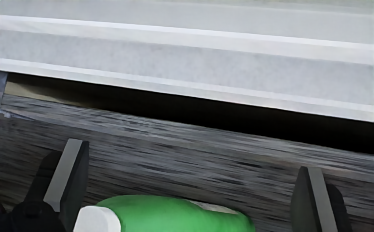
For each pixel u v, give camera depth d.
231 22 0.418
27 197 0.170
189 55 0.475
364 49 0.375
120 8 0.464
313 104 0.428
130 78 0.499
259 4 0.412
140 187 0.649
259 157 0.537
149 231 0.425
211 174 0.616
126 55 0.502
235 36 0.417
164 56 0.486
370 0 0.377
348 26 0.380
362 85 0.409
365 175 0.483
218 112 0.730
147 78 0.490
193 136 0.557
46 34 0.548
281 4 0.404
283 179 0.581
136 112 0.975
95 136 0.690
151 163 0.650
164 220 0.433
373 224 0.534
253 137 0.531
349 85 0.413
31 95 1.085
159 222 0.431
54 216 0.157
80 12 0.481
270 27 0.404
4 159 0.744
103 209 0.404
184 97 0.691
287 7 0.402
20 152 0.735
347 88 0.413
